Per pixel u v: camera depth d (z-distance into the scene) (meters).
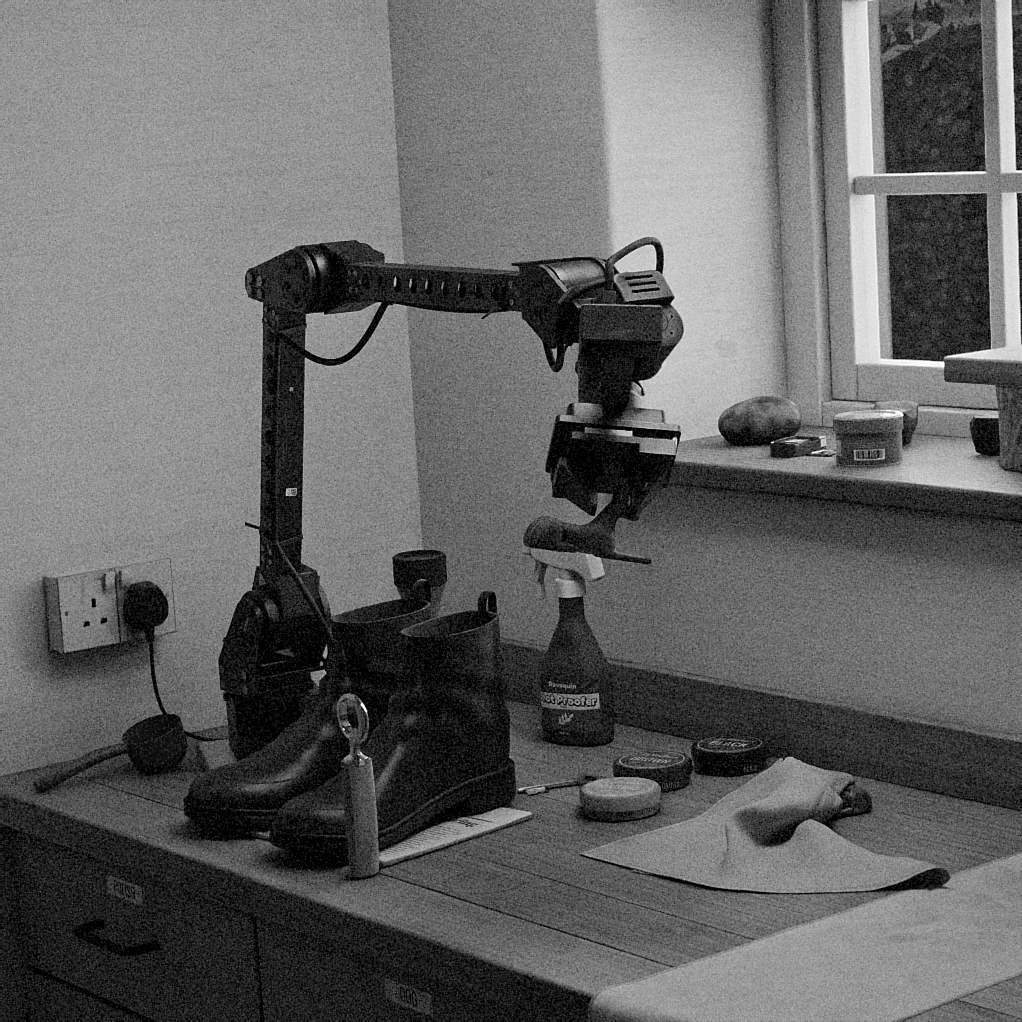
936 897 2.242
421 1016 2.295
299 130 3.056
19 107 2.827
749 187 2.993
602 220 2.873
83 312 2.896
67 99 2.862
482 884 2.361
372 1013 2.356
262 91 3.019
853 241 2.971
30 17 2.826
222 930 2.542
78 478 2.909
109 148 2.900
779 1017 1.973
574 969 2.113
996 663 2.515
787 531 2.714
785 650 2.741
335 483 3.129
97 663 2.944
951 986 2.018
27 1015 2.925
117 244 2.916
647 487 2.167
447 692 2.539
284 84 3.037
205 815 2.551
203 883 2.494
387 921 2.268
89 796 2.758
